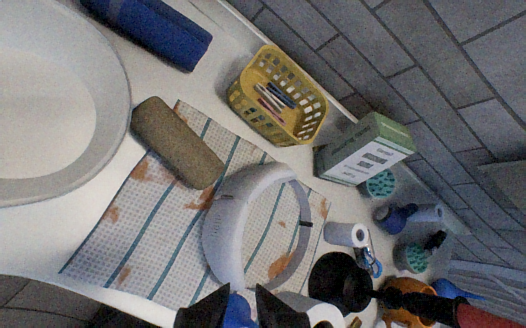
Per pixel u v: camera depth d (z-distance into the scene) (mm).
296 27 497
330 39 489
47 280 357
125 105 363
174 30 423
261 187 433
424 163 660
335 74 550
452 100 484
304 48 528
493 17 364
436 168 656
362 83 541
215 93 519
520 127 476
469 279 1211
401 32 423
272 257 522
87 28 353
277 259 527
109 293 387
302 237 550
